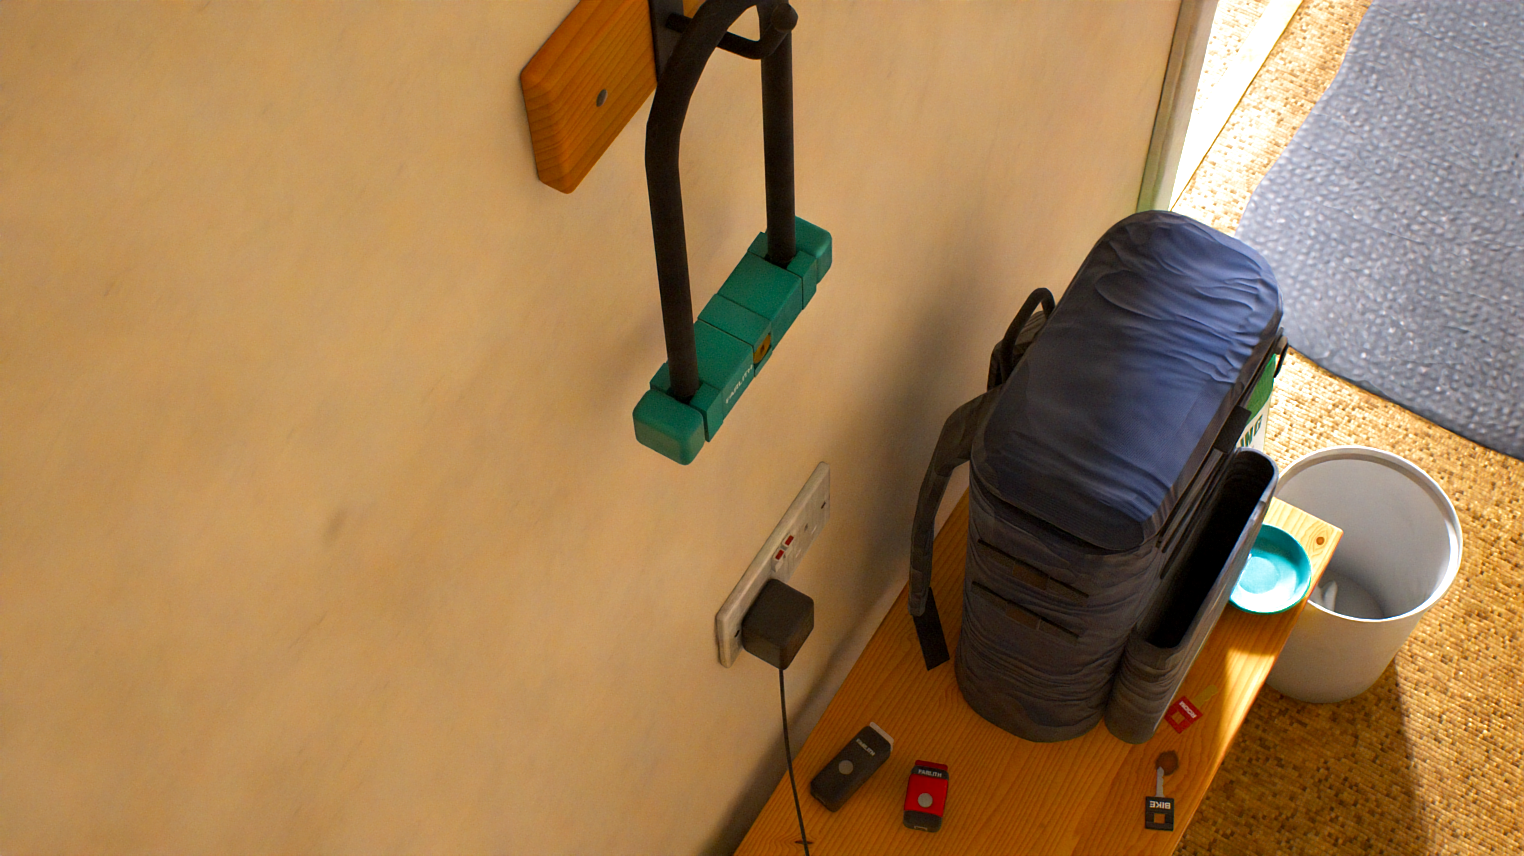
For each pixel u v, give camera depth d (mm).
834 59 1221
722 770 1775
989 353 1947
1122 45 1850
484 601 1127
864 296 1499
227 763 945
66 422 717
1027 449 1514
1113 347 1552
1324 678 2324
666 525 1341
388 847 1169
